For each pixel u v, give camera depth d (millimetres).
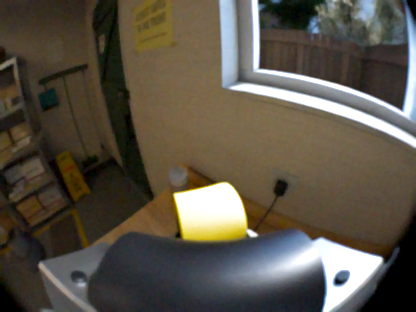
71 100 1471
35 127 1098
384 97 428
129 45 676
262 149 369
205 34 372
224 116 426
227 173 493
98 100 1681
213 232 96
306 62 1517
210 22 347
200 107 481
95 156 1818
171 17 427
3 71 547
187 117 543
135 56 665
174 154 700
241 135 405
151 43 544
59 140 1406
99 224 1173
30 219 761
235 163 453
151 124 764
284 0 4815
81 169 1720
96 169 1916
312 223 289
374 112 166
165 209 515
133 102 844
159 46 517
